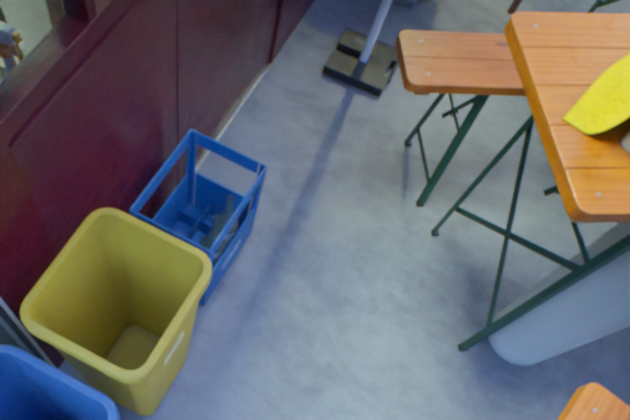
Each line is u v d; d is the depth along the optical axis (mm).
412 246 1738
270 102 1906
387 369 1586
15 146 849
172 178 1608
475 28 2104
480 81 1357
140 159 1321
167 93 1273
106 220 1079
